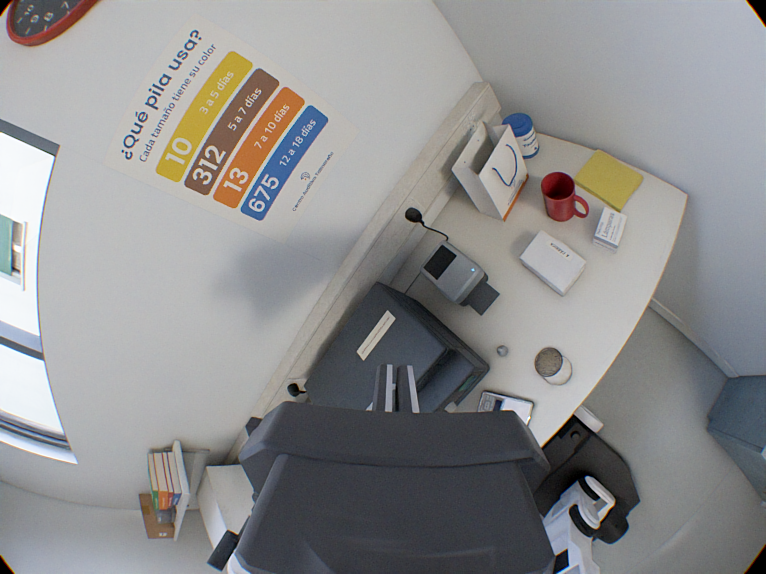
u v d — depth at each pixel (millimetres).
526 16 269
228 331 574
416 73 468
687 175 265
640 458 637
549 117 521
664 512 380
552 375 433
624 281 392
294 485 57
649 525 402
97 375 377
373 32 365
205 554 733
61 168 179
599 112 370
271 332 655
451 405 482
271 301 606
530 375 481
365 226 645
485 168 475
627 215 405
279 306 627
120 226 312
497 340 554
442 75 500
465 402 555
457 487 58
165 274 414
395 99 487
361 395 527
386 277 792
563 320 467
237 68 294
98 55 122
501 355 525
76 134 174
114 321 373
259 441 70
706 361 532
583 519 380
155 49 189
